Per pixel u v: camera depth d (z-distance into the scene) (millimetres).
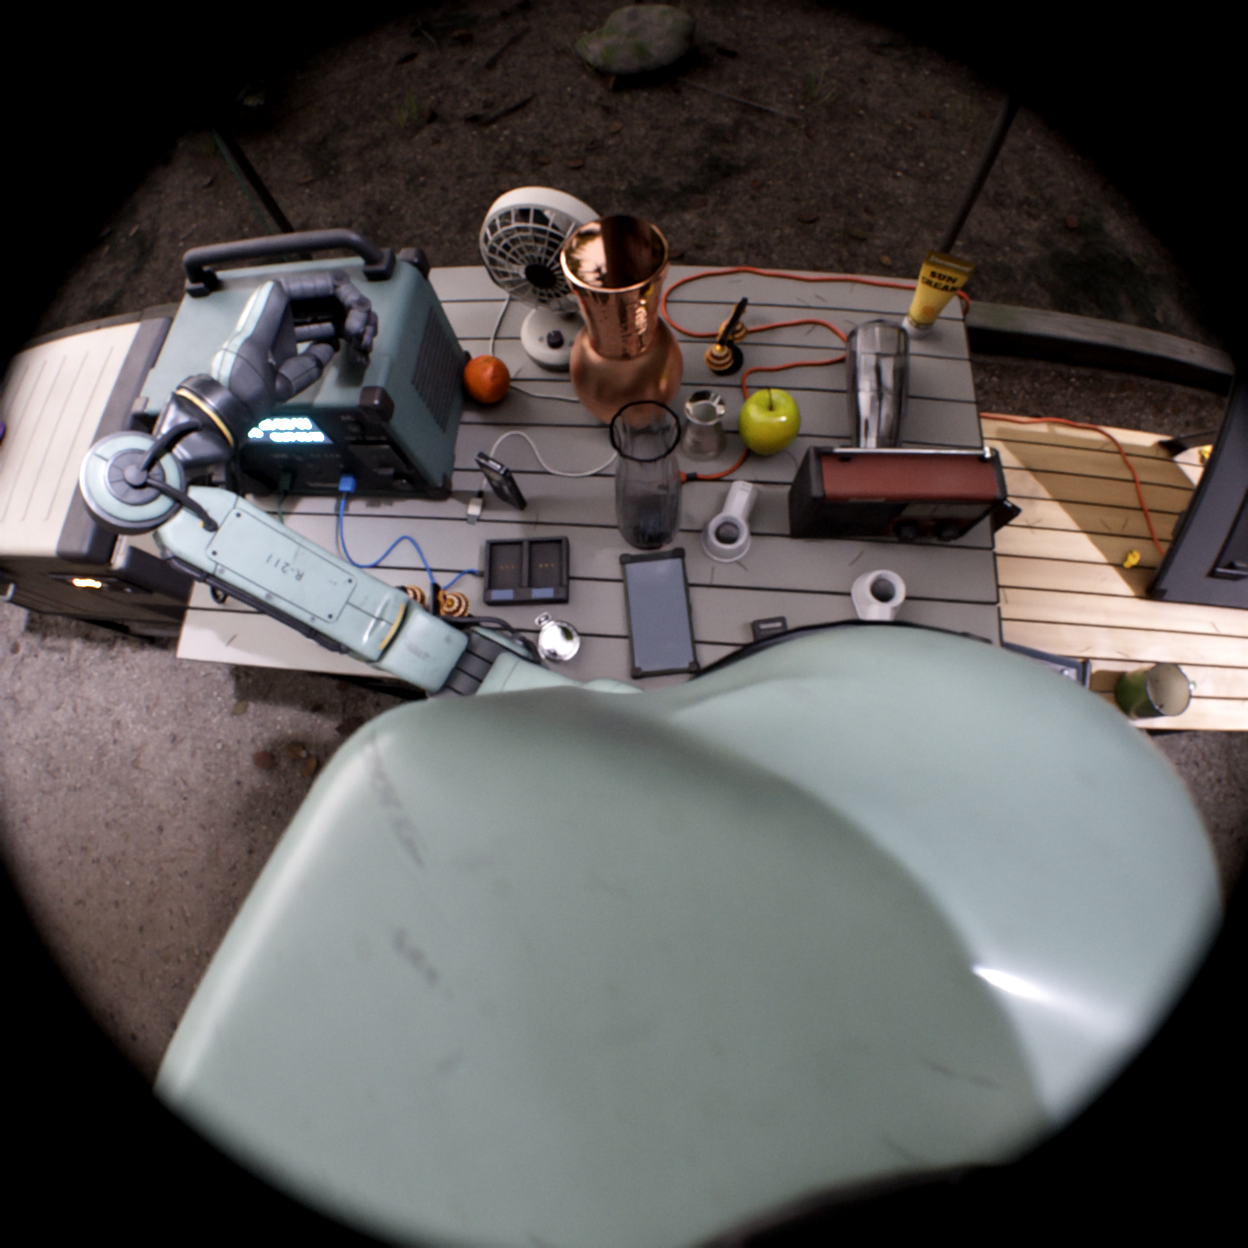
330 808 66
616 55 1821
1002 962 58
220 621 738
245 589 433
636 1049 57
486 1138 56
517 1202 54
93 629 1544
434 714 73
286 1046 59
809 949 59
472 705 77
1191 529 824
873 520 653
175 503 392
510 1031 59
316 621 472
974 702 90
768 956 59
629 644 689
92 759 1447
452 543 743
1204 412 1497
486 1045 58
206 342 590
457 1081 57
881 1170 52
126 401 750
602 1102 56
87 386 770
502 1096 57
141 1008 1272
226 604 744
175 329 600
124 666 1508
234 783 1408
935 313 724
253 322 431
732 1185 53
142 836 1386
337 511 766
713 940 60
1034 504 978
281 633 728
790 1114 55
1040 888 63
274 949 62
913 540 670
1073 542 957
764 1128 55
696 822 65
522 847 63
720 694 107
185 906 1336
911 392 757
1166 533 950
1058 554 954
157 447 365
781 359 781
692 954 59
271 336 445
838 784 77
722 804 67
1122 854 69
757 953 59
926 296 708
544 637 690
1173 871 70
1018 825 71
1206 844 82
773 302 806
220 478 671
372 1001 60
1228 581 864
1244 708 862
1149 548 945
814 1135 54
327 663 714
